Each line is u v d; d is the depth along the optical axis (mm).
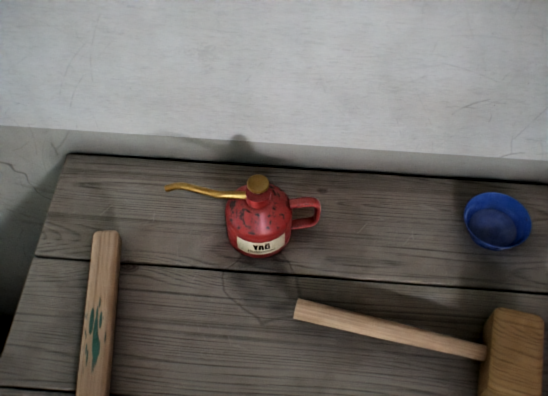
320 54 774
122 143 955
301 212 918
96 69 827
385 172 962
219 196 811
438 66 775
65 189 939
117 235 862
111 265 833
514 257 879
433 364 797
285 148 933
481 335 817
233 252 882
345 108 851
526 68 766
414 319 829
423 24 723
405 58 768
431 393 777
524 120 842
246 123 893
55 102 888
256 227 823
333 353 804
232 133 914
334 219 912
